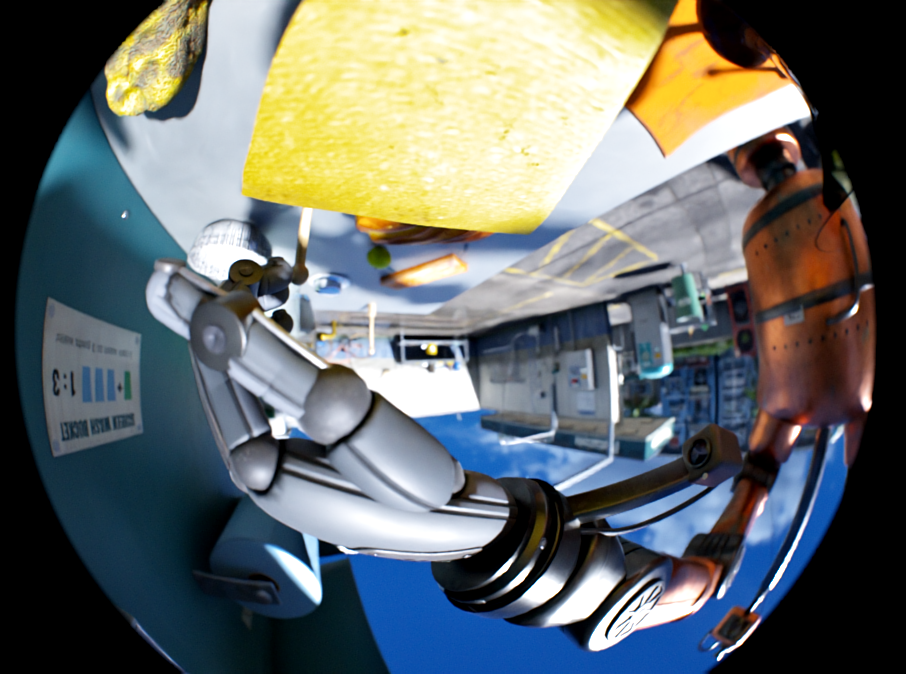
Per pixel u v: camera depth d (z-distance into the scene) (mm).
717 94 56
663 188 1264
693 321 3816
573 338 5088
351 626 263
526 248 349
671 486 59
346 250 326
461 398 7987
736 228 1428
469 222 96
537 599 53
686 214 1487
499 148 52
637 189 198
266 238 236
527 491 84
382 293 520
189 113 74
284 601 171
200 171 129
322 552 480
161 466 150
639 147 143
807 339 105
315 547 274
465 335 7641
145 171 92
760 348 234
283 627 219
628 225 1831
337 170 58
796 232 103
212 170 135
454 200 77
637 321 3954
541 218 88
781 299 159
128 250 113
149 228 141
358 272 404
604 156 164
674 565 81
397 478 52
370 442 51
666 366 3430
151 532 84
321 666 141
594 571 62
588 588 59
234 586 136
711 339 4653
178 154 100
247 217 213
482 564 66
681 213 1493
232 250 253
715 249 1956
